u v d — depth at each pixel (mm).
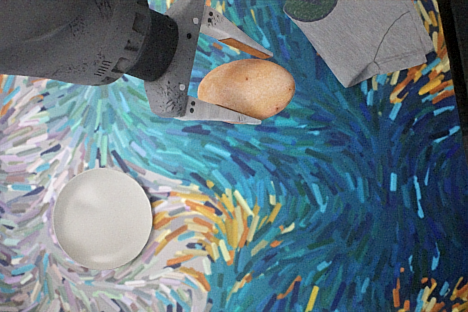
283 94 580
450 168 944
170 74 495
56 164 947
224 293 928
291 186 943
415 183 942
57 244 935
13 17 332
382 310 925
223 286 929
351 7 947
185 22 503
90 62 431
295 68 959
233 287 929
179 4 519
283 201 940
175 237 936
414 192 941
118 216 932
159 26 476
